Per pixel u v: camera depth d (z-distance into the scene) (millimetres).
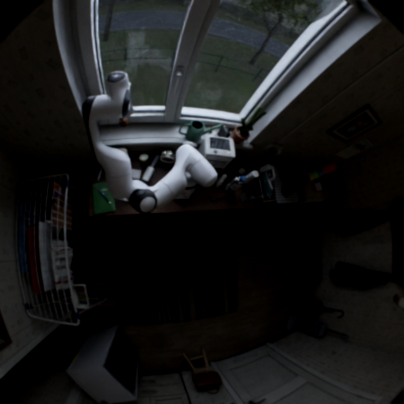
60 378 725
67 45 251
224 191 1255
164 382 1297
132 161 1099
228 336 1871
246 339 1926
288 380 1064
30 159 769
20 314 513
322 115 807
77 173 1241
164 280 1805
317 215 2105
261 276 2159
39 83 306
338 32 255
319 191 1606
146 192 653
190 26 372
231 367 1560
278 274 2242
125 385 768
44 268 743
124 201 1040
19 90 253
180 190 804
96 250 1644
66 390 580
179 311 1776
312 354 1360
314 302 1873
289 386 952
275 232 2344
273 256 2266
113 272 1651
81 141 840
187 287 1862
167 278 1818
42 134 615
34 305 689
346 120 778
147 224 1778
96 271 1597
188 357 1667
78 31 225
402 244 834
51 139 697
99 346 1045
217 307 1908
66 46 249
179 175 781
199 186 1207
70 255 980
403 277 748
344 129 900
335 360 1034
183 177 789
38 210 957
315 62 479
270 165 1289
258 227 2274
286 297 2220
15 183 706
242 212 2242
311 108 760
